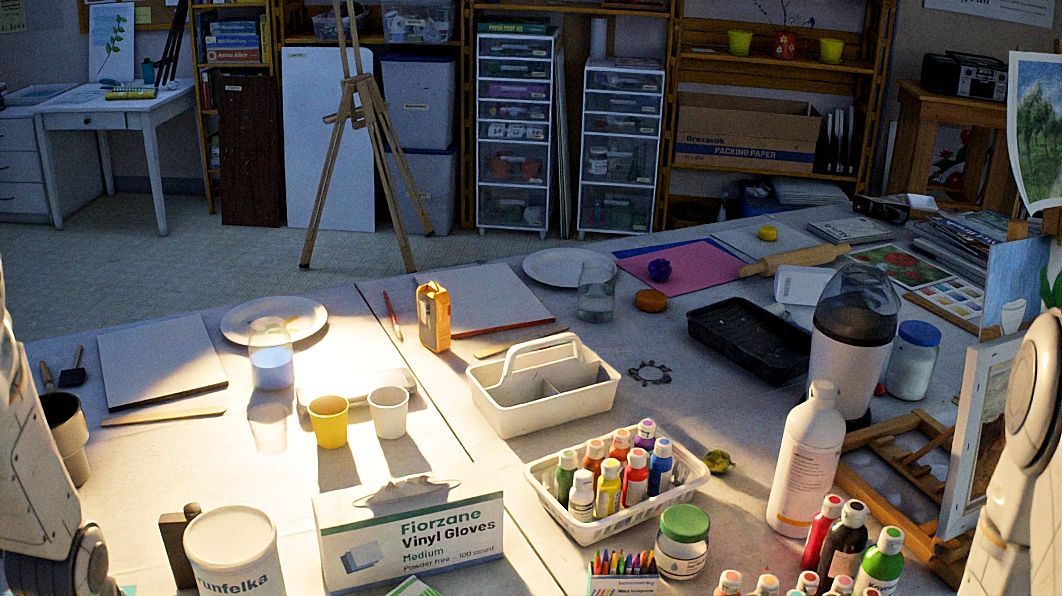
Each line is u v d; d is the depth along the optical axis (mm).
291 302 1819
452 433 1448
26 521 450
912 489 1298
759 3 3819
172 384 1512
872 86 3635
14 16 4237
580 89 4095
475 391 1465
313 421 1352
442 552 1112
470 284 1928
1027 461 394
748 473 1341
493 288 1912
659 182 3970
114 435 1376
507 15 3994
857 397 1410
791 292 1889
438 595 1071
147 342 1648
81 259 3794
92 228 4151
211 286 3559
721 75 3972
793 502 1172
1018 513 422
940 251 2139
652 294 1868
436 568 1121
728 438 1428
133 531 1165
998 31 3624
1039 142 938
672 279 1997
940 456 1378
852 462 1366
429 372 1601
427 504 1071
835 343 1374
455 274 1975
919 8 3643
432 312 1630
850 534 1016
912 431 1446
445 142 3905
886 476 1330
